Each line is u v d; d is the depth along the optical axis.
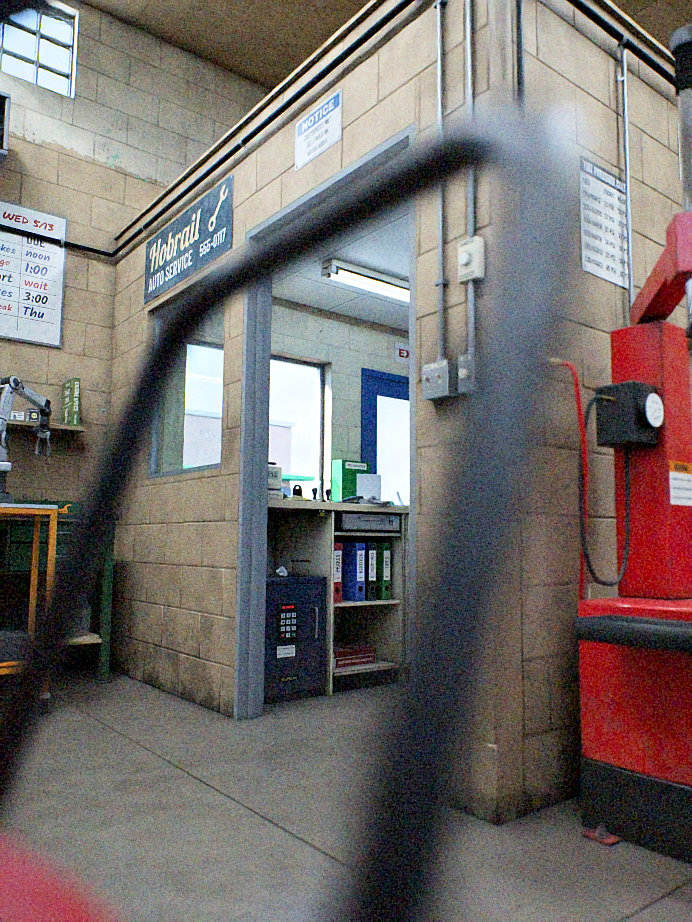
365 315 5.570
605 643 1.828
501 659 1.896
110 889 1.485
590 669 1.856
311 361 5.420
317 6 4.454
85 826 1.810
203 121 4.907
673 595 1.911
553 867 1.605
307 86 2.732
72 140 4.328
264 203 3.018
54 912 0.197
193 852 1.665
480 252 1.999
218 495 3.154
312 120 2.764
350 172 2.549
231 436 3.099
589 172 2.345
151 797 2.019
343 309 5.432
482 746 1.891
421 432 2.162
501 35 2.108
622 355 2.069
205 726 2.798
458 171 0.235
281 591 3.282
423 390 2.104
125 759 2.367
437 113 2.173
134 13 4.527
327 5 4.444
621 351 2.072
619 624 1.624
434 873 0.133
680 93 1.650
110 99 4.500
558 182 0.181
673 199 2.705
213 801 1.992
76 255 4.292
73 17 4.470
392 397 5.825
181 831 1.784
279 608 3.254
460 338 2.062
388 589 3.719
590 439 2.236
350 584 3.624
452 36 2.180
